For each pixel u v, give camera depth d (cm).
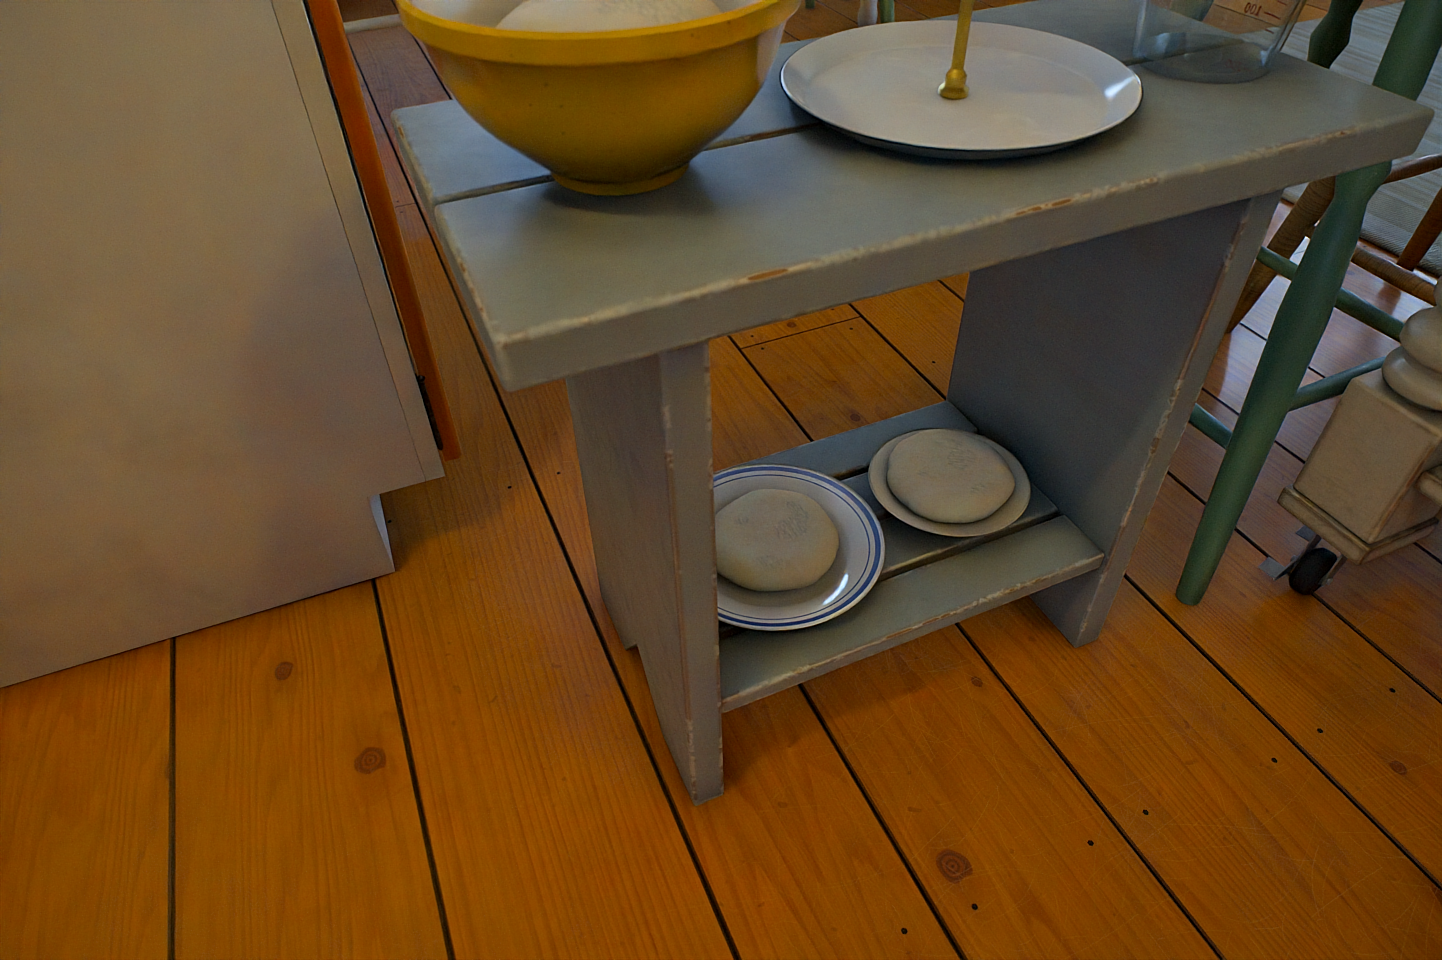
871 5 218.4
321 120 67.0
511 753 80.9
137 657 89.4
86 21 58.2
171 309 71.3
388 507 104.1
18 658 85.6
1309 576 89.2
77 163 62.9
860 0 219.1
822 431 112.4
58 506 77.8
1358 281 134.9
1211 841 73.8
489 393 119.4
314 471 85.2
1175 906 70.2
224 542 86.3
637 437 56.1
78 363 71.1
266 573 90.4
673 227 46.6
